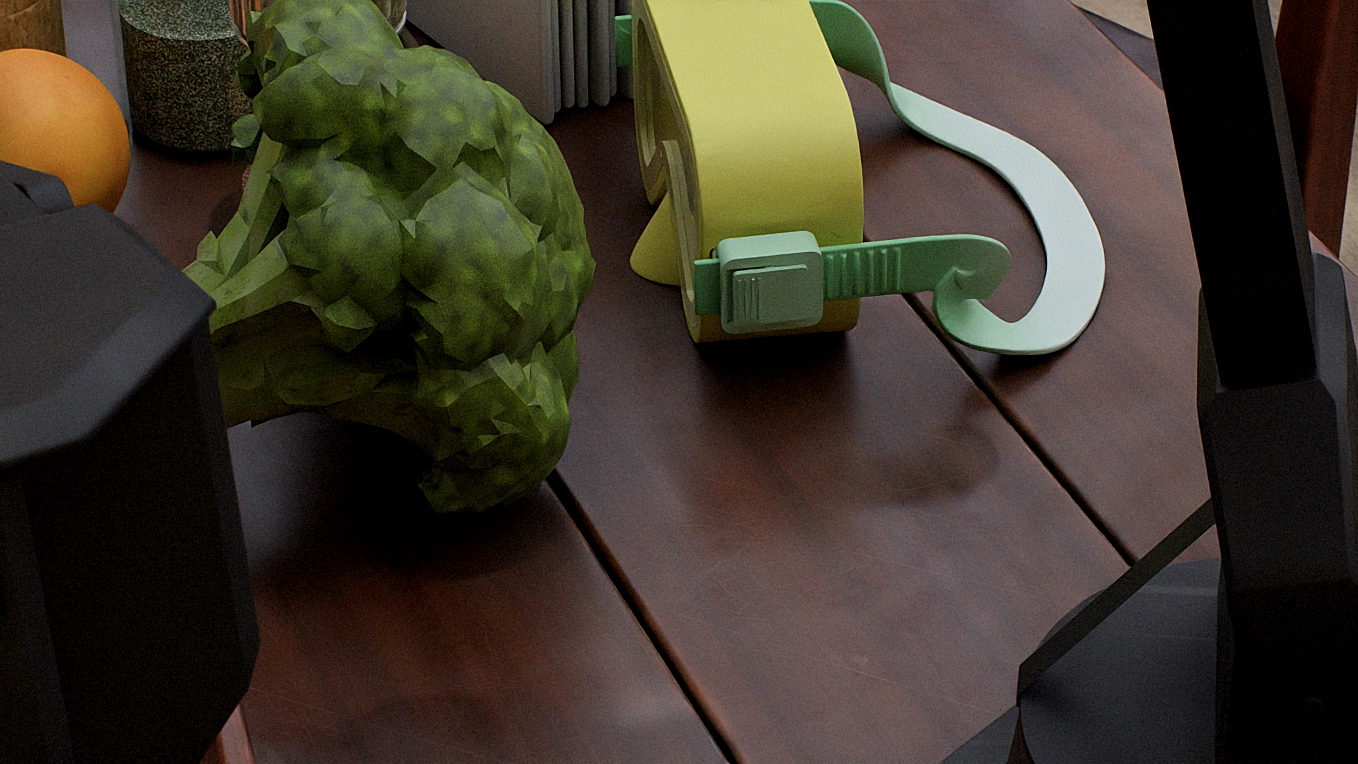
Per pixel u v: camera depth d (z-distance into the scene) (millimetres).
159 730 333
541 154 990
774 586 1001
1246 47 707
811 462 1050
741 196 1054
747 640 982
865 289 1064
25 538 300
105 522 323
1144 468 1046
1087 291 1117
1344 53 1824
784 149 1054
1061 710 827
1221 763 785
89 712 329
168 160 1192
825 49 1086
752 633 984
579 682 967
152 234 1154
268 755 943
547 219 985
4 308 316
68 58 1248
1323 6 1802
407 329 1016
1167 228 1154
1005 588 1000
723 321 1055
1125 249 1144
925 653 977
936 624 987
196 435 324
